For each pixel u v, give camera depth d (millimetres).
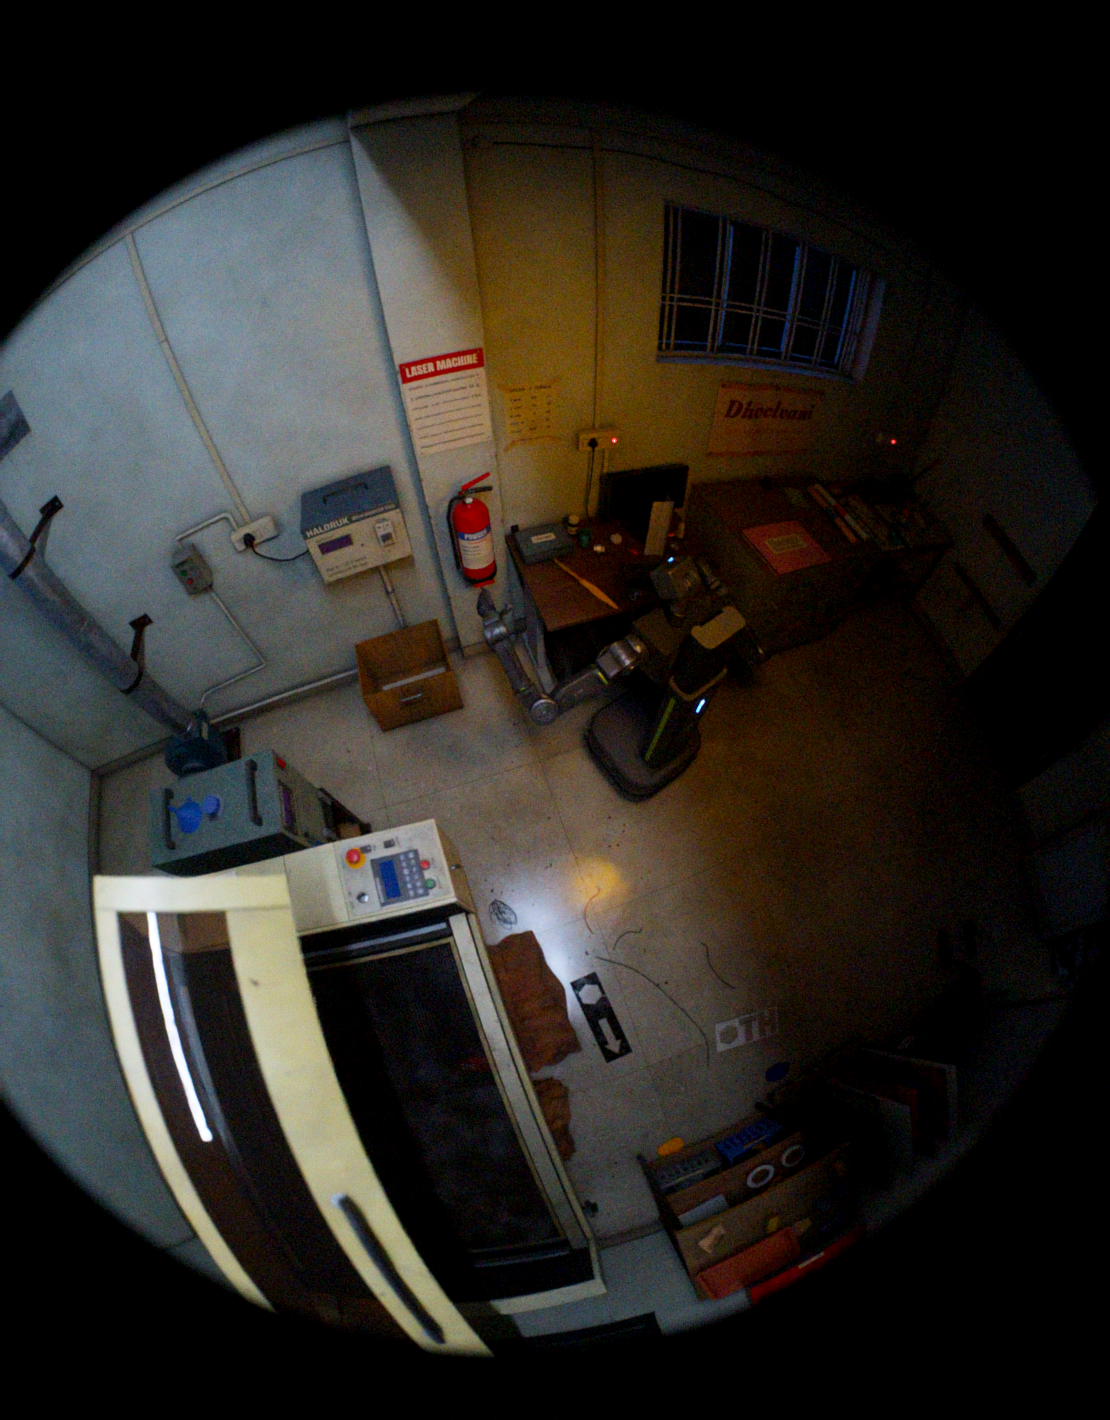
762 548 1876
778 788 2274
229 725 2668
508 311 1203
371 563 1744
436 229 814
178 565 1555
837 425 1868
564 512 2129
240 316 905
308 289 922
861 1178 784
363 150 464
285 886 631
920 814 2092
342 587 2120
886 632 2684
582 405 1631
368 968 1440
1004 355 789
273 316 959
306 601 2111
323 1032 1420
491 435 1585
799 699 2497
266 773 1428
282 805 1416
